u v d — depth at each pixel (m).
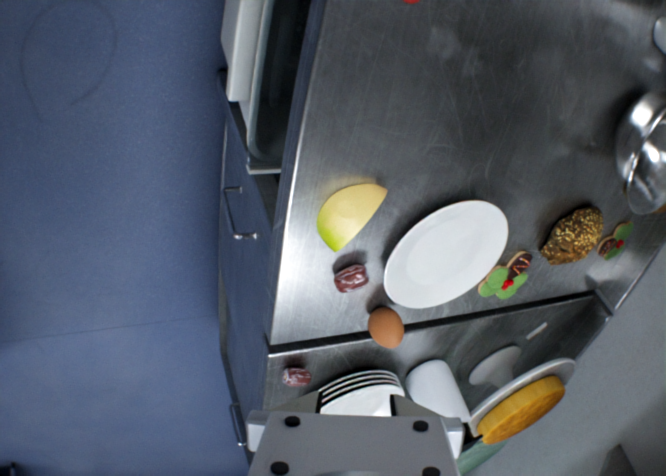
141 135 1.119
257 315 0.866
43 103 0.894
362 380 0.646
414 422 0.163
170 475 2.842
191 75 1.046
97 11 0.779
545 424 1.005
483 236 0.520
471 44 0.326
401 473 0.135
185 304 1.689
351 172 0.395
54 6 0.700
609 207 0.592
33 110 0.891
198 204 1.380
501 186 0.476
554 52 0.351
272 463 0.138
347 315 0.555
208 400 2.256
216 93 1.118
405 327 0.645
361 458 0.143
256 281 0.836
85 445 2.198
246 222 0.873
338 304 0.533
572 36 0.339
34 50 0.763
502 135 0.418
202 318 1.783
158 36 0.917
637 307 0.729
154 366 1.897
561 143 0.453
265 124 0.650
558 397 0.758
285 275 0.465
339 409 0.669
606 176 0.531
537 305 0.747
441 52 0.325
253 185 0.678
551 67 0.365
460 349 0.743
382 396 0.691
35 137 0.953
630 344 0.751
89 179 1.142
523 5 0.302
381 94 0.342
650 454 0.690
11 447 1.961
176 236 1.438
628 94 0.421
